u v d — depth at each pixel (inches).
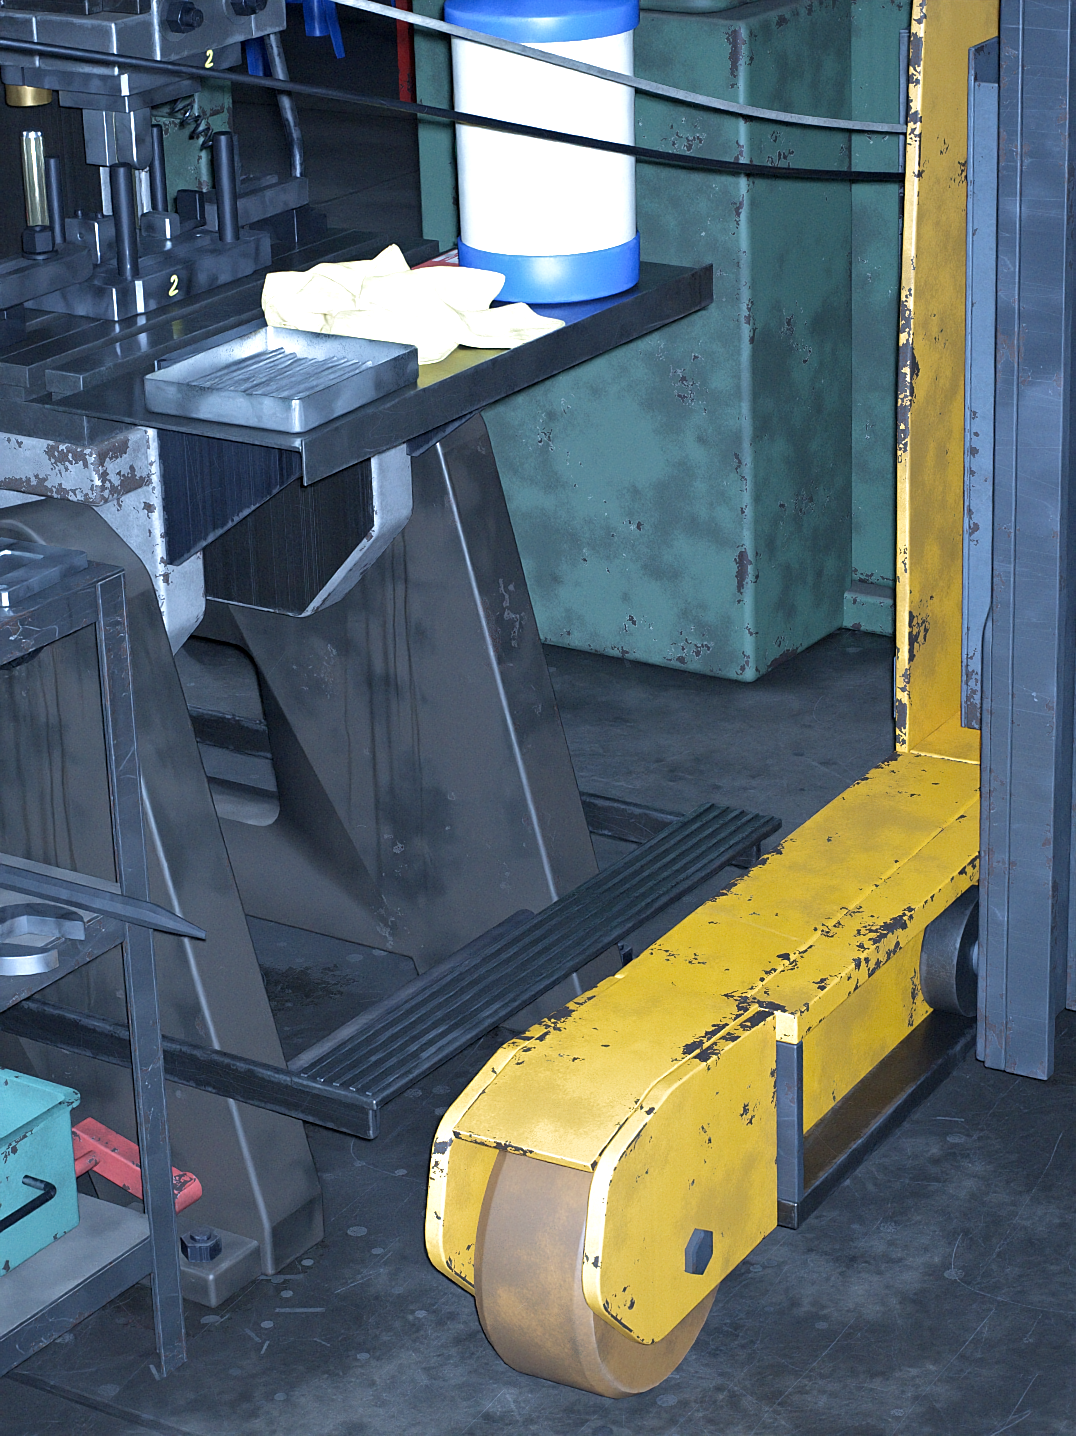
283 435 103.96
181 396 105.71
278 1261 116.03
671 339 161.90
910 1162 122.08
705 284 120.73
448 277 113.94
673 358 162.18
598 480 166.80
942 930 120.54
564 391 166.22
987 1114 125.20
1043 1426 106.32
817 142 161.85
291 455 109.57
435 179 166.37
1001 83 108.48
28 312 116.94
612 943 119.15
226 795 139.32
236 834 137.13
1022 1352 110.29
